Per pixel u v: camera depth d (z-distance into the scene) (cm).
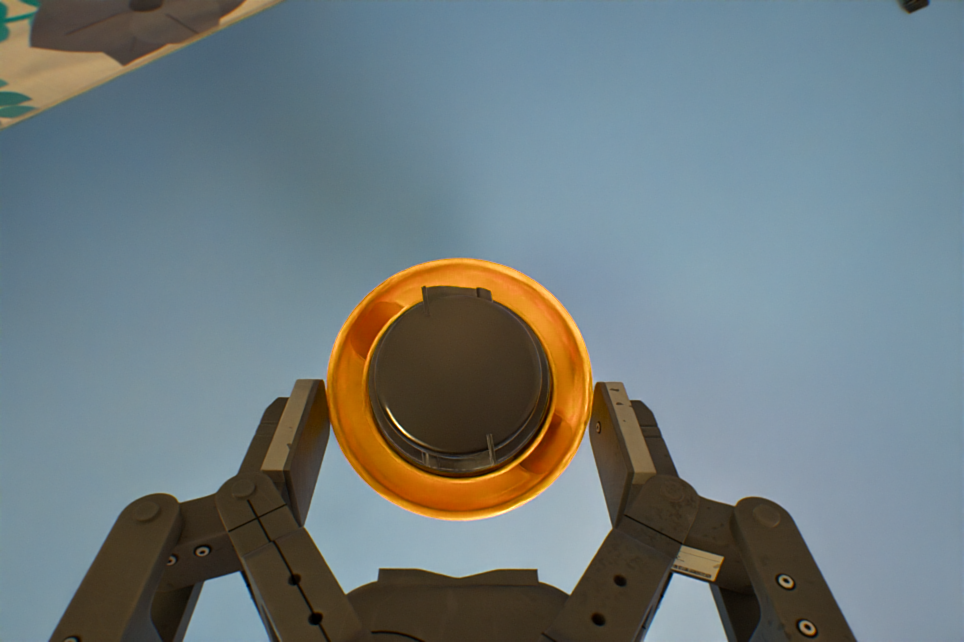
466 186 27.2
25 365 28.1
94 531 28.8
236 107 27.0
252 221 27.4
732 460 28.3
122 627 10.1
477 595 10.8
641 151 27.0
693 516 12.2
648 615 11.1
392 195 27.3
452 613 10.5
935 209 27.2
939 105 26.8
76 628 10.0
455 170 27.2
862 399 28.0
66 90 26.4
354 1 26.6
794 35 26.5
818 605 10.6
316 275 27.6
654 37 26.6
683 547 12.6
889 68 26.6
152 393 28.2
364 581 28.9
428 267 18.0
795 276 27.5
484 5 26.5
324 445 16.7
